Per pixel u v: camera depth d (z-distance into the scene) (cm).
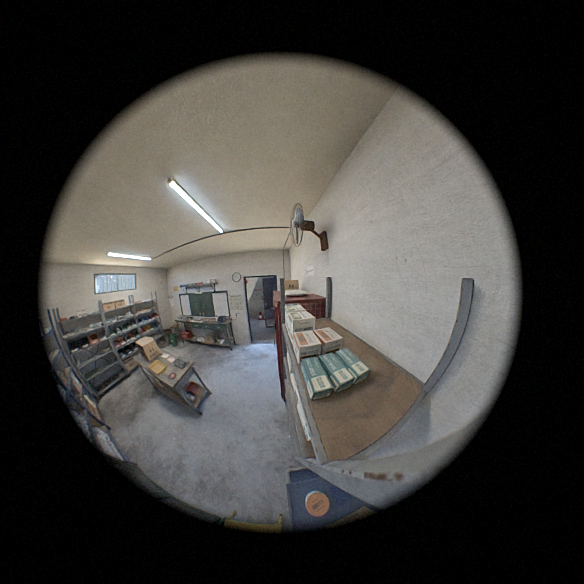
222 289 286.0
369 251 41.3
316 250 112.6
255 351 270.7
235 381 154.1
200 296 277.9
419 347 11.6
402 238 19.2
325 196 66.5
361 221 40.3
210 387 121.2
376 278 39.4
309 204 89.9
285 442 37.4
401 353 19.5
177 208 50.5
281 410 95.2
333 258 80.5
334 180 45.0
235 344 299.4
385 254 31.0
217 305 289.5
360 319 52.4
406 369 13.7
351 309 61.9
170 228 74.3
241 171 39.7
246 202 82.1
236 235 164.2
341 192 45.4
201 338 267.5
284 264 292.4
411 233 14.1
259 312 534.8
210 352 238.8
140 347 49.9
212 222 99.1
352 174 26.9
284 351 90.2
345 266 65.9
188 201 47.1
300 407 31.9
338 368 26.7
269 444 34.0
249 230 152.9
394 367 18.4
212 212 83.6
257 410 93.3
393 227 21.8
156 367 53.0
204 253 224.6
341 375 23.2
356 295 56.7
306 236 138.4
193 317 272.9
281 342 98.4
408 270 19.9
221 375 162.9
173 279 263.8
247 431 51.3
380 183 15.5
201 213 72.9
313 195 73.4
